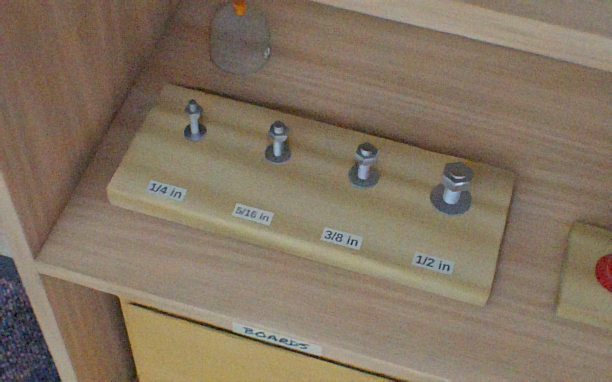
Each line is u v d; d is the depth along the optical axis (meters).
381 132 0.800
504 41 0.408
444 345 0.683
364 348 0.679
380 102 0.820
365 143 0.715
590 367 0.678
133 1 0.768
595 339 0.691
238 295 0.700
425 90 0.830
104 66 0.745
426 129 0.804
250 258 0.720
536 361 0.679
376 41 0.864
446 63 0.851
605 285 0.697
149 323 0.870
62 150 0.709
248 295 0.701
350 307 0.698
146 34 0.818
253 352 0.854
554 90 0.837
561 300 0.690
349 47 0.858
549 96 0.832
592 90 0.839
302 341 0.684
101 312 0.899
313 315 0.693
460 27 0.409
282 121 0.773
